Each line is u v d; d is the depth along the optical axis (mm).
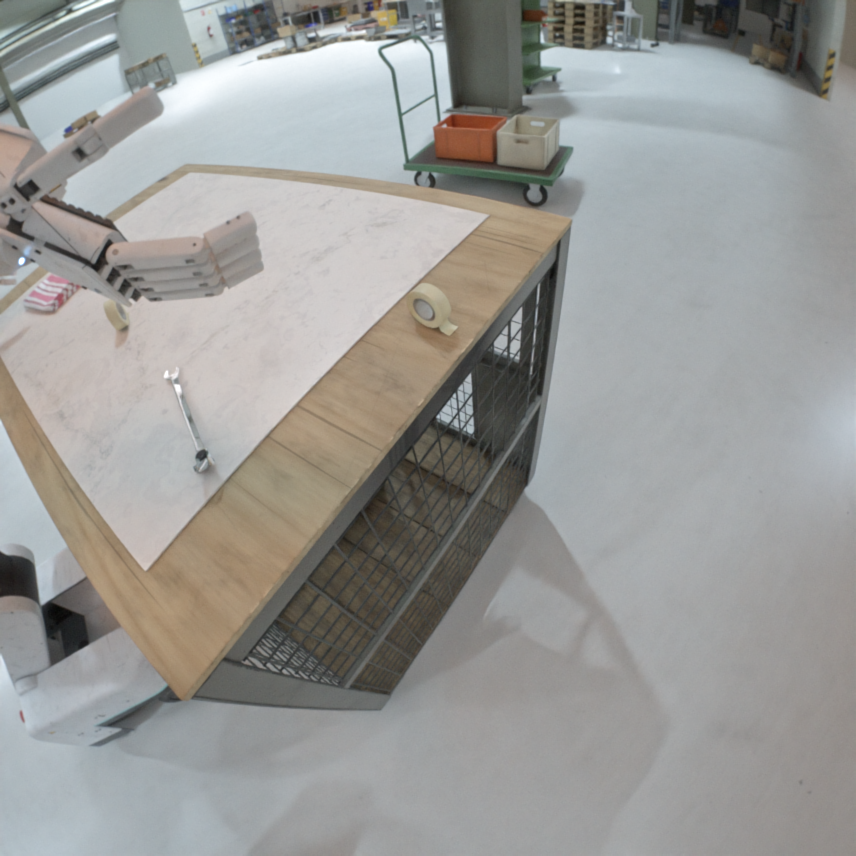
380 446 462
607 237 2304
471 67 3621
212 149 4431
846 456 1333
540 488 1469
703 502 1346
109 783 979
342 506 434
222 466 468
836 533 1177
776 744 856
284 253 719
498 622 1228
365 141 3681
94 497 463
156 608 378
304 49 9392
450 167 2559
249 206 871
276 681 464
